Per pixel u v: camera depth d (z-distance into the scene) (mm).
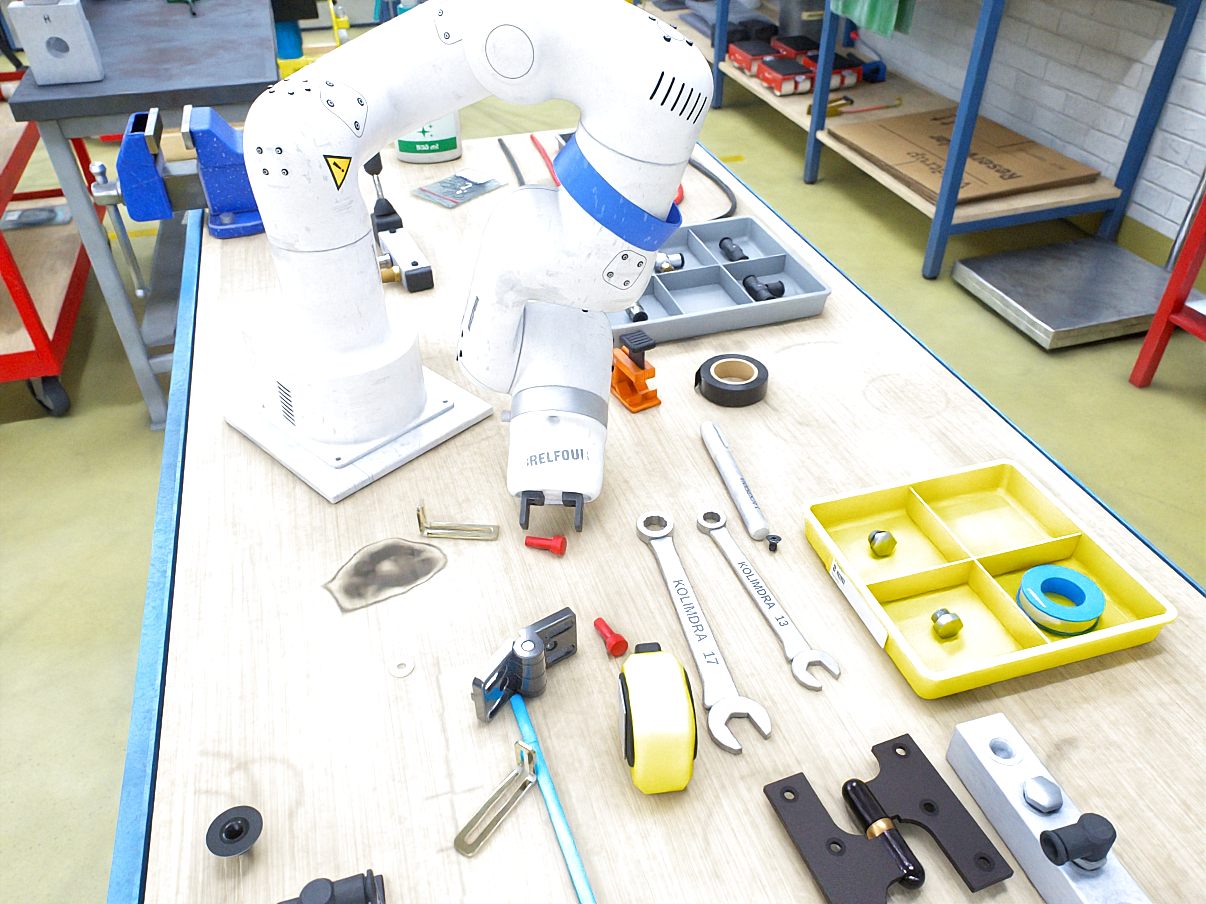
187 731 589
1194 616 651
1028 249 2875
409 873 514
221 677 622
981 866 499
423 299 1030
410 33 729
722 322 953
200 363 932
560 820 528
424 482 779
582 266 655
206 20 2342
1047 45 3174
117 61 2062
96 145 3951
